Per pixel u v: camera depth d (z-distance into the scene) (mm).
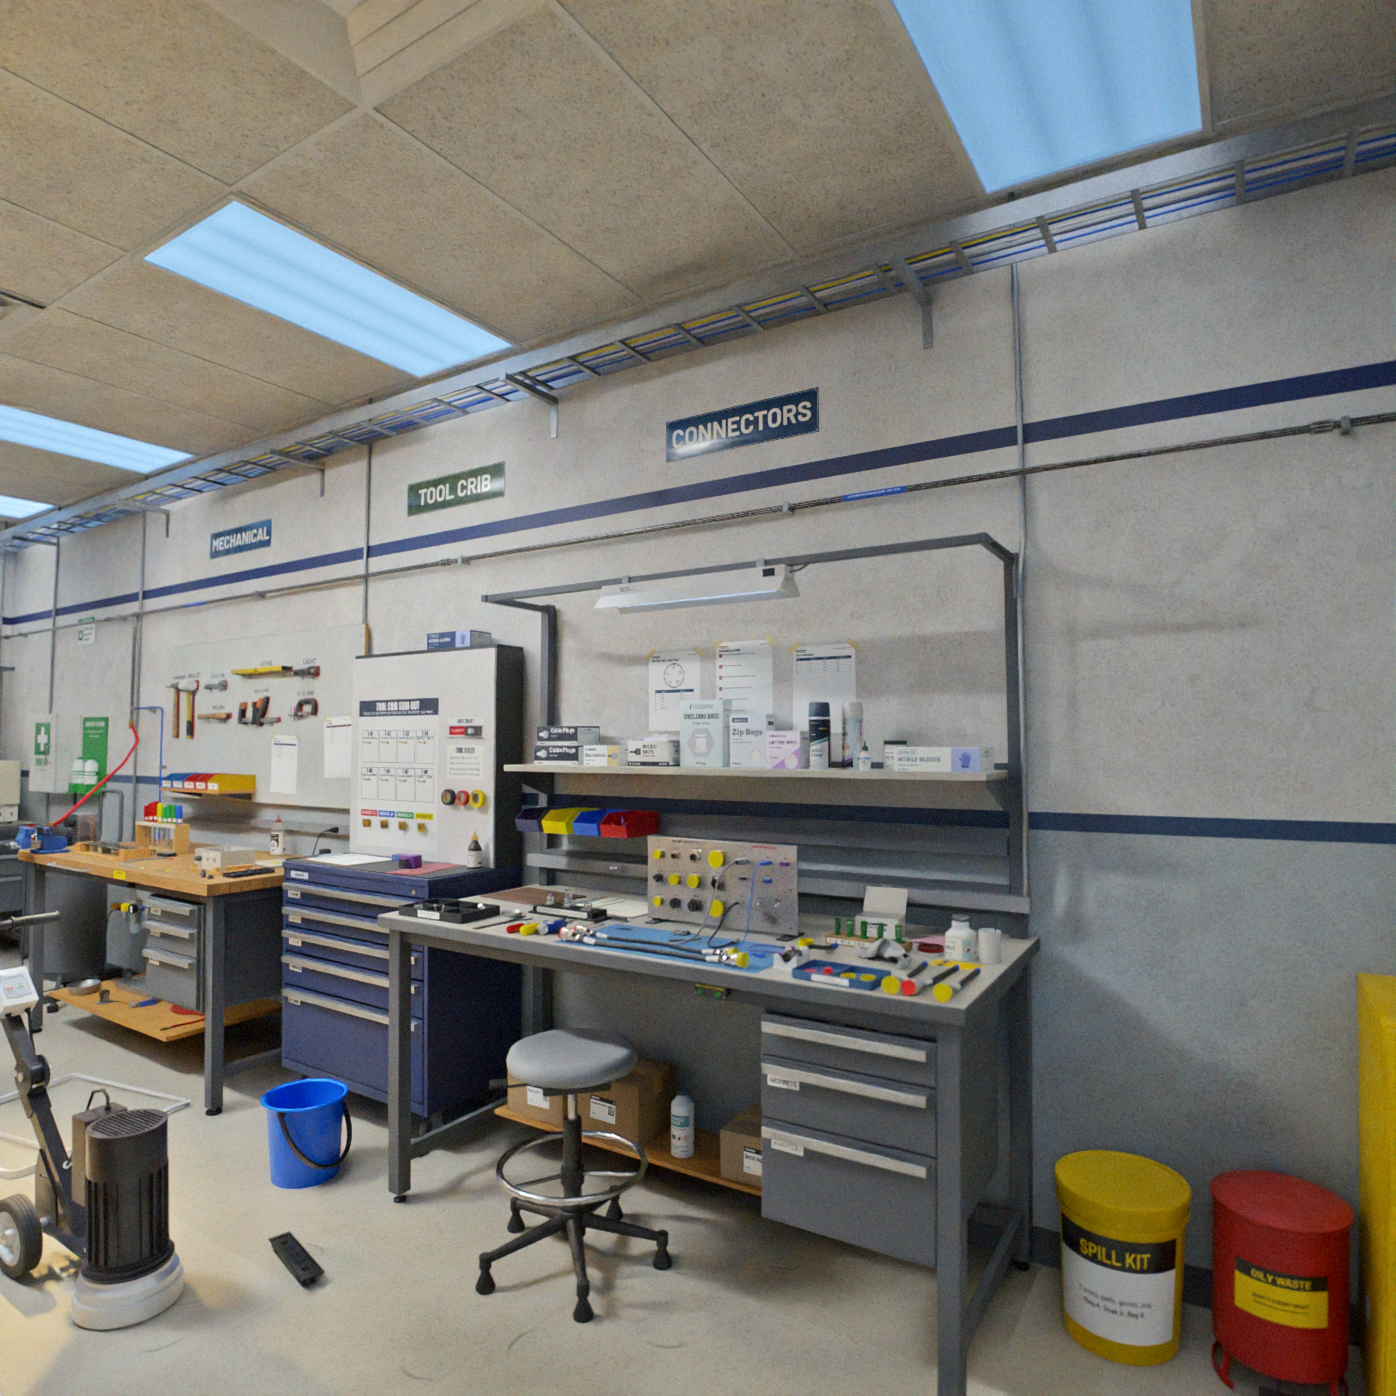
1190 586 2246
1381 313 2045
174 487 4663
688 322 2857
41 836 4142
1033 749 2437
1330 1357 1752
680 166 2419
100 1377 1876
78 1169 2194
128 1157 2107
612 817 2958
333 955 3277
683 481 3111
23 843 4059
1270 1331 1783
